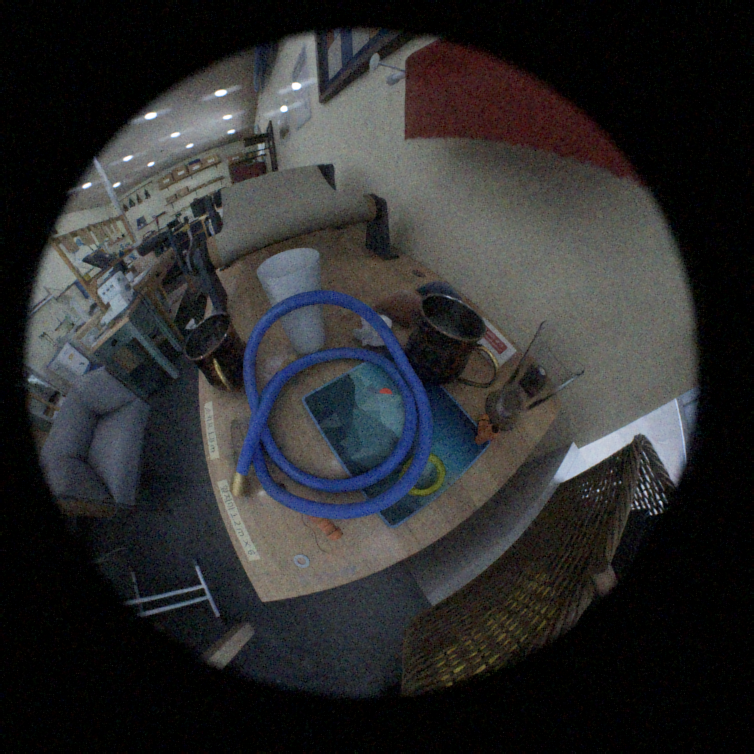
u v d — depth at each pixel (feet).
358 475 0.688
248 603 1.306
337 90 0.777
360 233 2.134
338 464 0.754
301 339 0.965
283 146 3.092
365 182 1.670
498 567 0.411
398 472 0.718
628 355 0.366
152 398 3.687
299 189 1.449
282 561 0.482
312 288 0.772
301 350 1.045
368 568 0.483
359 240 1.981
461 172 0.786
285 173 1.402
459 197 0.945
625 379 0.396
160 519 1.894
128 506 1.179
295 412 0.886
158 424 3.258
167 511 1.985
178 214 8.604
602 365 0.529
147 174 4.156
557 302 0.718
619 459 0.285
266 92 1.866
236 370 0.846
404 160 1.072
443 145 0.718
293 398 0.927
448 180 0.914
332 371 1.009
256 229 1.019
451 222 1.148
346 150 1.519
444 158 0.797
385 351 1.058
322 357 0.984
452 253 1.317
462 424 0.817
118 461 1.375
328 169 1.587
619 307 0.363
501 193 0.671
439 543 0.937
